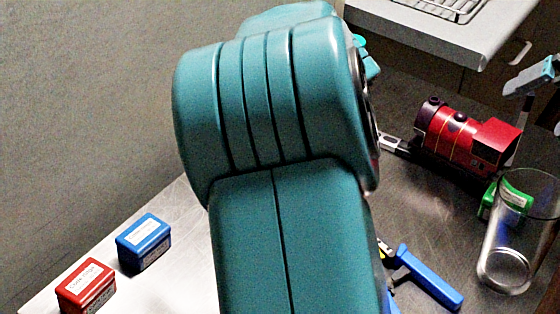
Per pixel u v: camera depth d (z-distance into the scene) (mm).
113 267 917
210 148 330
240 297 316
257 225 321
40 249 893
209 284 904
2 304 874
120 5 836
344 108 317
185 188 1034
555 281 2055
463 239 986
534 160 1123
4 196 801
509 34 1356
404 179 1074
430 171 1090
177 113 334
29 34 737
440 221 1010
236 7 1050
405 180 1072
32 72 761
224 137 330
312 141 322
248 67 332
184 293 892
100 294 855
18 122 774
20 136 785
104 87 871
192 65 344
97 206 958
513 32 1375
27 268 886
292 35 340
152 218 931
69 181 887
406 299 903
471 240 986
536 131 1180
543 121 2634
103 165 932
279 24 415
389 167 1093
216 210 330
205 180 336
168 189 1031
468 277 935
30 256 882
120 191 989
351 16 1401
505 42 1348
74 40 795
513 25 1370
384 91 1244
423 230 995
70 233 932
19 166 802
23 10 717
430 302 901
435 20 1361
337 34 331
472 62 1300
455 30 1336
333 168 320
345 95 317
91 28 810
